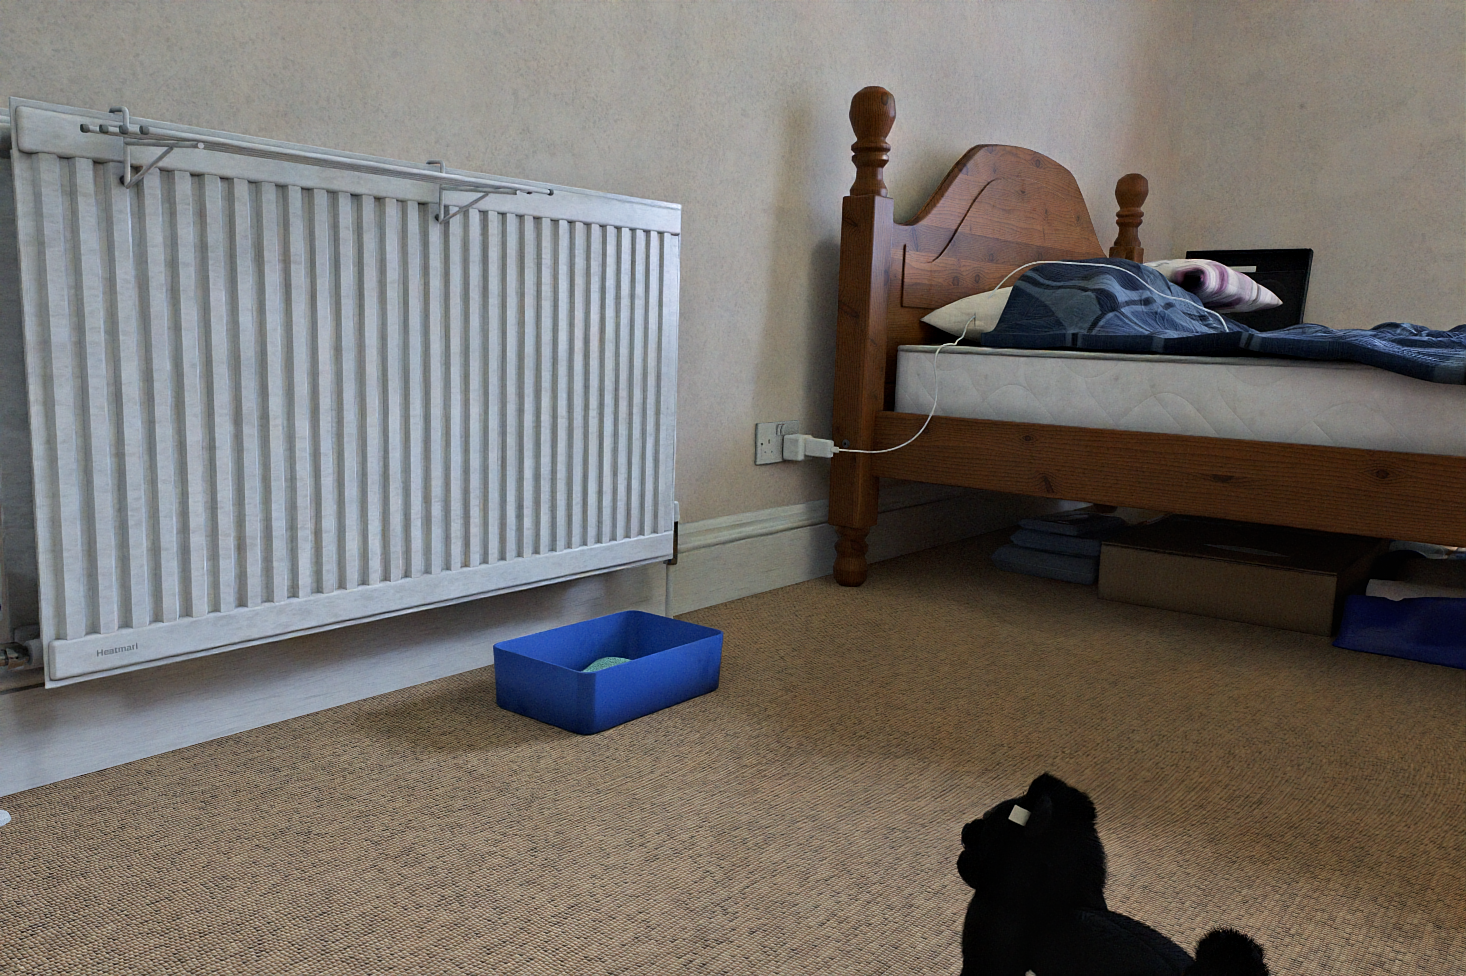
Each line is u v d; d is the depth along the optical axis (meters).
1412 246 3.739
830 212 2.492
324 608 1.478
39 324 1.192
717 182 2.190
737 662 1.910
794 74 2.337
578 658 1.785
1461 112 3.630
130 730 1.420
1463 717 1.759
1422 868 1.249
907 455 2.405
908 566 2.731
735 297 2.272
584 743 1.524
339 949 1.019
